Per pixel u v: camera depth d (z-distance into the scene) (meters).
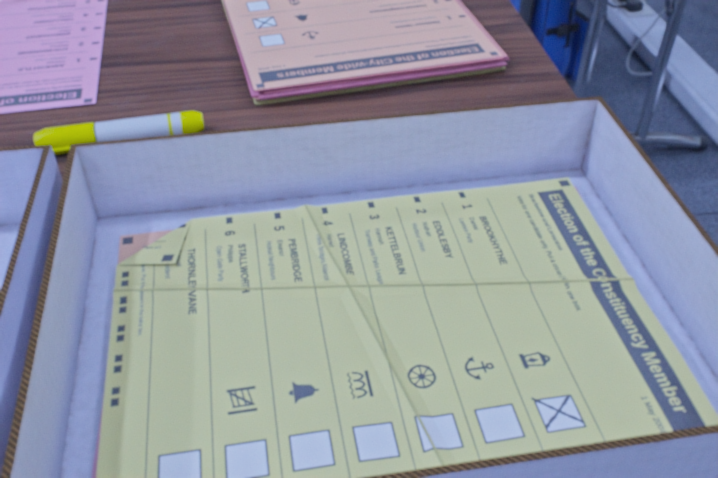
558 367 0.394
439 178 0.520
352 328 0.414
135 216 0.496
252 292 0.433
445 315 0.421
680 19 1.625
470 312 0.423
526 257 0.456
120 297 0.431
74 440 0.369
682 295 0.422
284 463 0.350
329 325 0.415
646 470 0.317
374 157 0.499
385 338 0.408
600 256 0.457
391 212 0.487
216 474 0.346
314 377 0.388
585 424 0.367
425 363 0.396
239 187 0.497
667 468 0.319
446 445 0.359
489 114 0.492
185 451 0.355
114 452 0.355
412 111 0.599
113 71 0.647
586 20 1.989
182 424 0.367
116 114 0.596
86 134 0.549
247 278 0.443
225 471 0.347
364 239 0.468
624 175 0.473
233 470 0.348
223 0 0.736
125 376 0.389
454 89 0.625
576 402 0.377
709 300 0.396
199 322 0.417
